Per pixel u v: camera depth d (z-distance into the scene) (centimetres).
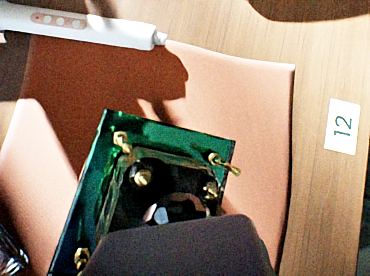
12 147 31.7
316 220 32.1
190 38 35.6
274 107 34.3
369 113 34.9
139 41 32.6
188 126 33.3
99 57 34.4
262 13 36.8
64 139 32.2
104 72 34.0
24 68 33.7
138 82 34.0
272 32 36.4
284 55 35.8
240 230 6.2
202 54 35.2
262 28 36.4
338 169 33.4
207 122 33.5
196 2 36.6
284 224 31.7
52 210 30.7
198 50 35.2
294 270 30.9
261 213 31.8
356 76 35.8
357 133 34.4
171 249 5.8
